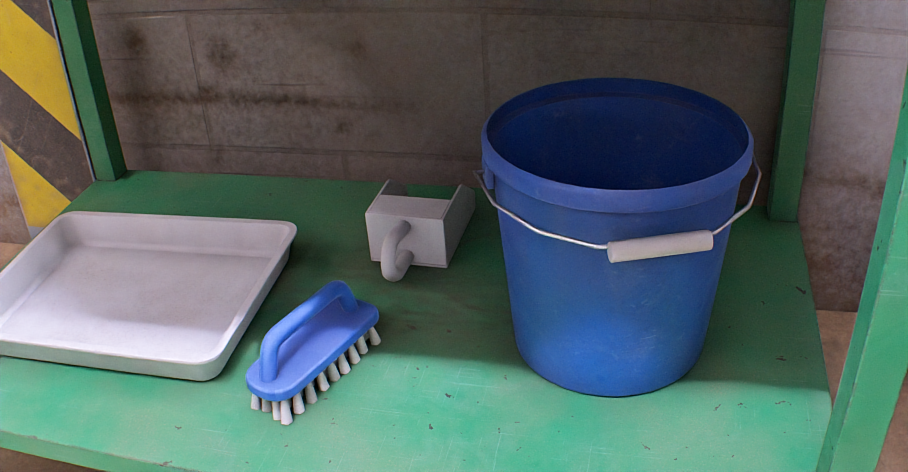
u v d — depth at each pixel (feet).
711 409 2.780
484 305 3.330
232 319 3.302
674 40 3.676
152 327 3.275
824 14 3.468
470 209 3.858
